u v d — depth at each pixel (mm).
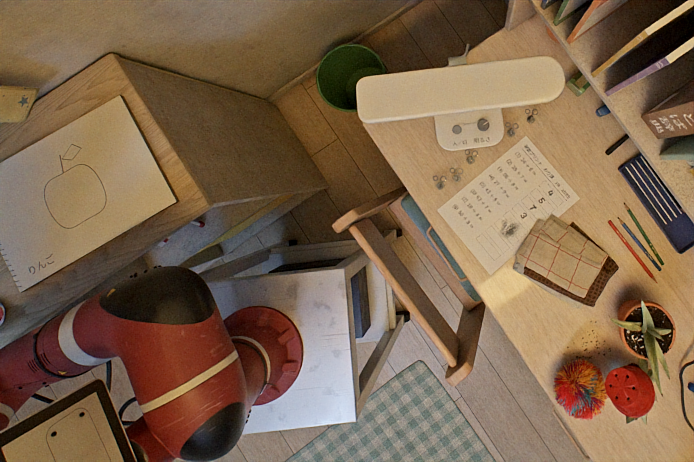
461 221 1024
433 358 1694
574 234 1006
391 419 1671
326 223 1745
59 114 984
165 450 682
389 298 1518
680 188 754
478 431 1668
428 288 1719
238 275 1729
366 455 1659
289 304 1050
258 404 1020
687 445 975
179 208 963
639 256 1015
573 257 981
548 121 1045
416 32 1816
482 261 1015
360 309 1404
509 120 1046
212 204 979
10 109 862
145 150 964
